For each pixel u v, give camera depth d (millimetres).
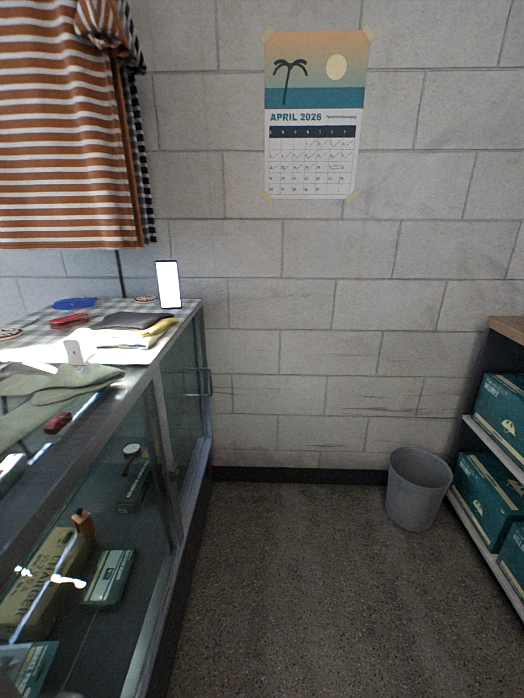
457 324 1233
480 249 1120
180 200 1088
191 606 1093
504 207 1065
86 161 802
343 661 960
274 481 1584
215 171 1049
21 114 758
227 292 1211
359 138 999
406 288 1183
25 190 833
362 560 1237
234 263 1167
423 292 1187
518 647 991
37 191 829
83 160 805
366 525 1374
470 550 1274
